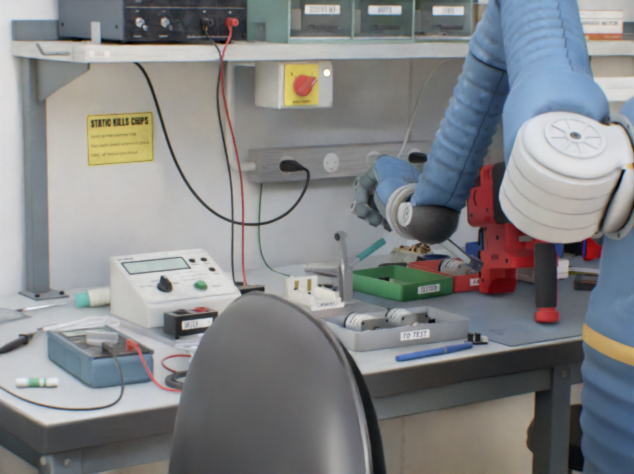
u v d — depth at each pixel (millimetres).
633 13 3269
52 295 2467
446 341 2186
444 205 2248
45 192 2466
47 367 2003
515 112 1740
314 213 2859
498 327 2275
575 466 2488
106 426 1776
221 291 2275
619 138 1674
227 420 1480
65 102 2530
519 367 2149
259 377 1428
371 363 2047
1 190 2487
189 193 2695
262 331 1451
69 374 1967
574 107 1721
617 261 1726
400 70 2927
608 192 1665
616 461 1723
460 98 2157
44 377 1950
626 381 1688
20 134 2492
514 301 2475
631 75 3293
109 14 2309
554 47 1815
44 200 2467
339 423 1308
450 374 2075
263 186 2783
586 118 1703
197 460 1544
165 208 2671
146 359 1918
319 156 2795
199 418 1552
